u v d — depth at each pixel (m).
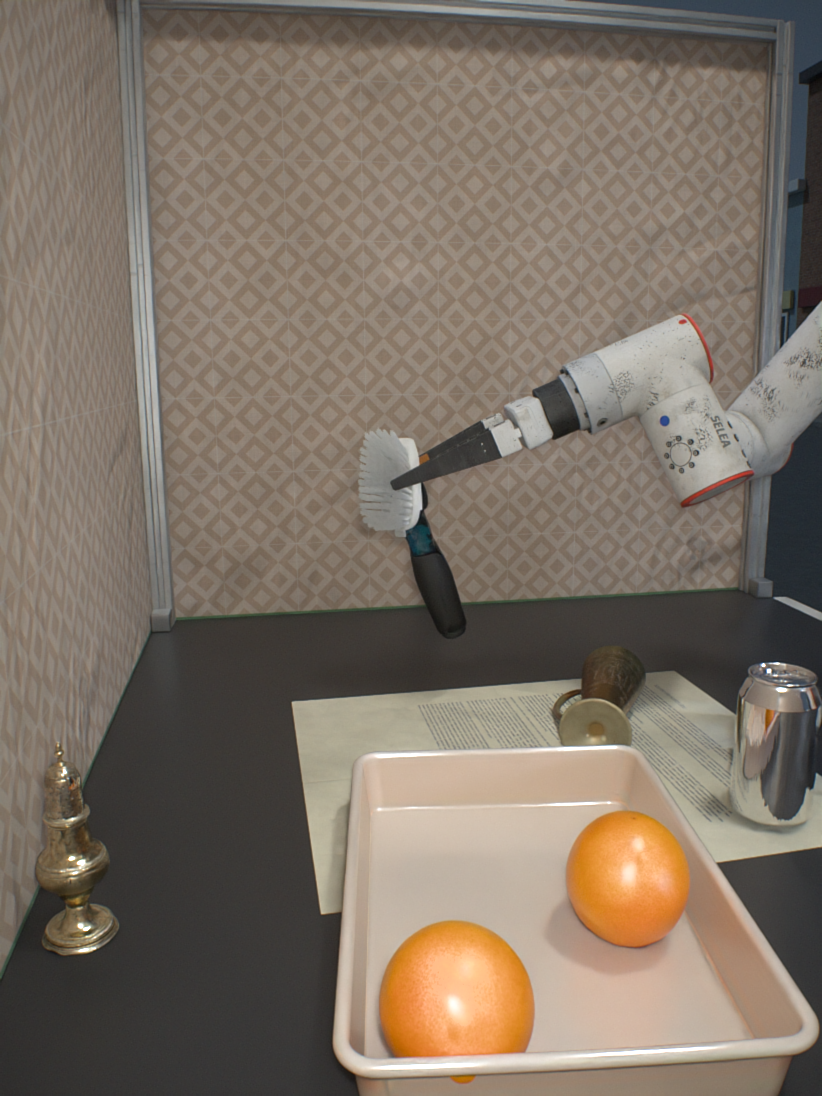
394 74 1.184
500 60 1.203
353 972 0.467
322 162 1.193
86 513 0.842
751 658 1.097
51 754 0.673
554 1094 0.414
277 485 1.274
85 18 0.889
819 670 1.050
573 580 1.383
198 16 1.128
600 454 1.348
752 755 0.681
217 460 1.252
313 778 0.789
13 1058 0.457
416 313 1.257
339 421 1.270
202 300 1.204
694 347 0.859
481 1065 0.397
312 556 1.305
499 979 0.424
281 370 1.242
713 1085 0.418
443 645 1.164
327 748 0.851
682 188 1.284
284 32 1.150
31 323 0.666
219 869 0.644
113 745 0.859
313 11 1.140
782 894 0.603
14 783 0.576
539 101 1.224
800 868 0.634
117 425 1.029
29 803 0.607
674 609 1.322
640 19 1.201
